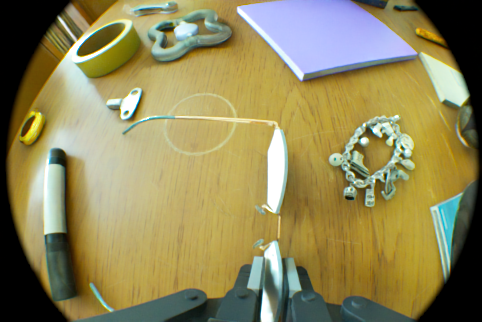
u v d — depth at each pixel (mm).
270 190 119
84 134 149
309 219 118
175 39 198
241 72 169
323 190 125
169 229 117
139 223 118
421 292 89
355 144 138
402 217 113
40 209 120
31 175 134
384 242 108
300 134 142
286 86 161
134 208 122
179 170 133
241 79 165
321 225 116
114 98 164
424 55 184
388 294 93
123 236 115
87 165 136
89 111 160
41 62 215
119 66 185
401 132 142
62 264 92
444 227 100
